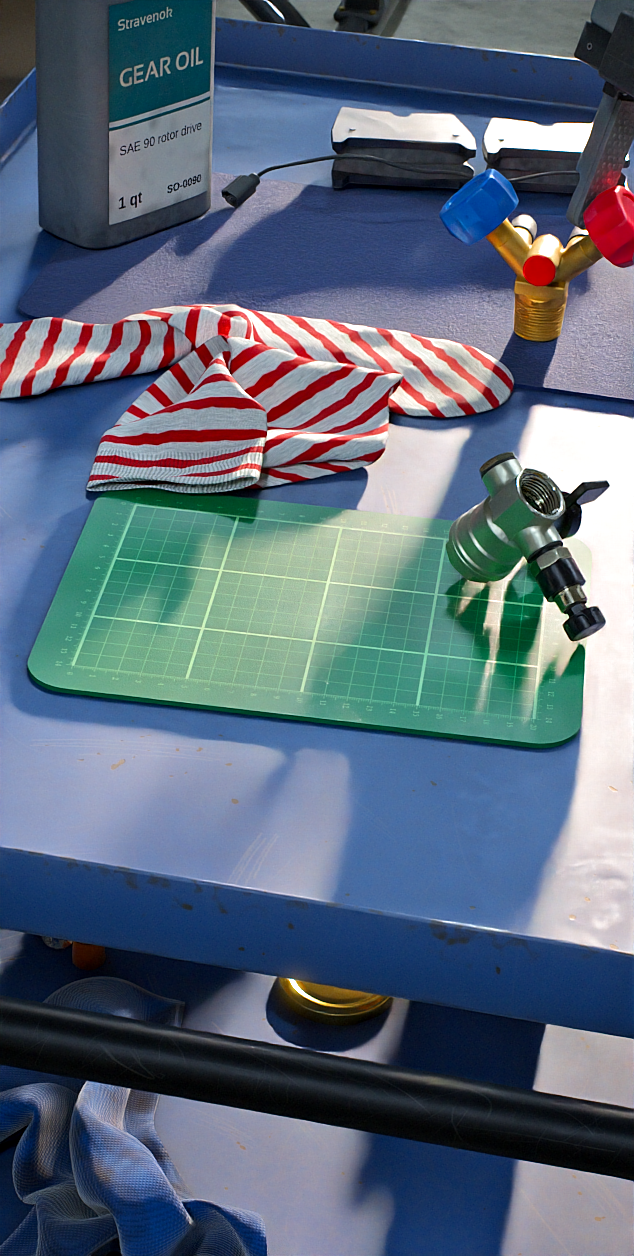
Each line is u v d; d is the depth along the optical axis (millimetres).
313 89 1621
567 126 1504
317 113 1583
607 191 1267
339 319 1316
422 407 1233
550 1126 773
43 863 862
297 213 1436
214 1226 1170
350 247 1398
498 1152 779
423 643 1047
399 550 1112
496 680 1026
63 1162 1215
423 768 974
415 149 1465
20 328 1281
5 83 3954
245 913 855
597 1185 1245
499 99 1621
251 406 1176
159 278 1349
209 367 1198
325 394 1222
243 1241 1148
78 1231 1140
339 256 1387
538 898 907
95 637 1038
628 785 971
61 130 1345
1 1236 1195
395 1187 1236
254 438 1171
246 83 1624
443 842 933
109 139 1338
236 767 968
